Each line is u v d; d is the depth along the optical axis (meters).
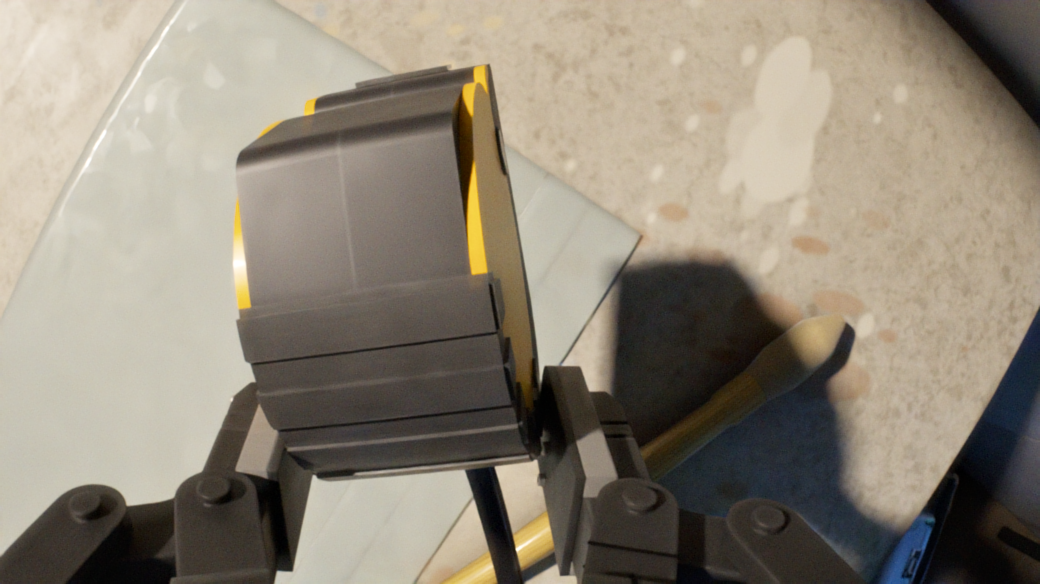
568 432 0.117
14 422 0.230
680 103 0.251
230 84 0.232
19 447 0.231
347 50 0.236
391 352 0.097
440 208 0.095
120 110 0.228
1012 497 1.108
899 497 0.273
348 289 0.096
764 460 0.263
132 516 0.092
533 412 0.124
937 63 0.262
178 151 0.232
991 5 0.243
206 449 0.239
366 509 0.247
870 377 0.267
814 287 0.261
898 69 0.260
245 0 0.231
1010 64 0.265
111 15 0.226
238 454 0.109
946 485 1.155
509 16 0.242
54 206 0.227
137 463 0.237
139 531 0.089
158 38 0.228
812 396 0.264
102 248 0.231
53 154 0.226
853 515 0.270
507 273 0.121
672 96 0.250
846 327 0.264
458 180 0.095
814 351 0.243
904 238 0.265
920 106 0.262
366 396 0.099
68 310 0.230
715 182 0.254
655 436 0.258
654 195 0.252
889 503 0.272
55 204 0.227
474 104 0.108
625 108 0.249
